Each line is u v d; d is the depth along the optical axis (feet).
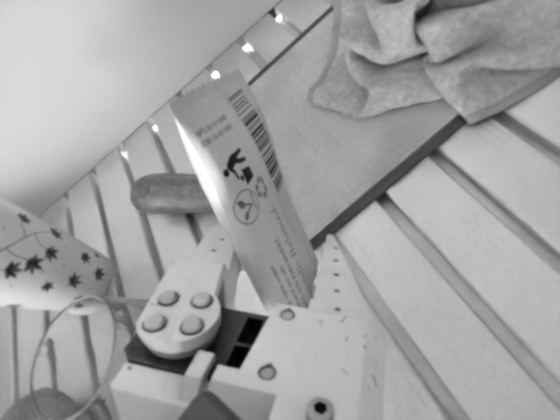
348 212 0.938
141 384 0.315
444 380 0.713
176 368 0.325
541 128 0.821
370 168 0.961
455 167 0.900
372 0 0.989
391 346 0.779
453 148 0.894
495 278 0.743
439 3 1.002
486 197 0.853
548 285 0.699
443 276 0.791
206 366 0.315
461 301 0.754
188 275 0.396
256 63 1.382
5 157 1.406
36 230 1.036
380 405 0.302
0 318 1.451
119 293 1.229
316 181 1.021
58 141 1.452
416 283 0.807
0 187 1.473
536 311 0.691
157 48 1.383
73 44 1.259
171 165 1.421
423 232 0.848
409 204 0.887
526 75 0.869
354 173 0.977
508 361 0.680
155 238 1.237
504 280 0.735
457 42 0.886
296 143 1.110
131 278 1.212
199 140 0.406
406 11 0.890
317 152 1.061
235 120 0.474
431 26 0.886
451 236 0.814
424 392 0.719
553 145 0.804
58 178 1.554
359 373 0.308
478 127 0.887
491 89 0.883
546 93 0.847
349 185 0.969
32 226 1.031
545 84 0.849
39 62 1.250
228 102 0.477
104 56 1.324
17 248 0.972
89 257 1.183
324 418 0.264
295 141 1.115
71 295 1.132
